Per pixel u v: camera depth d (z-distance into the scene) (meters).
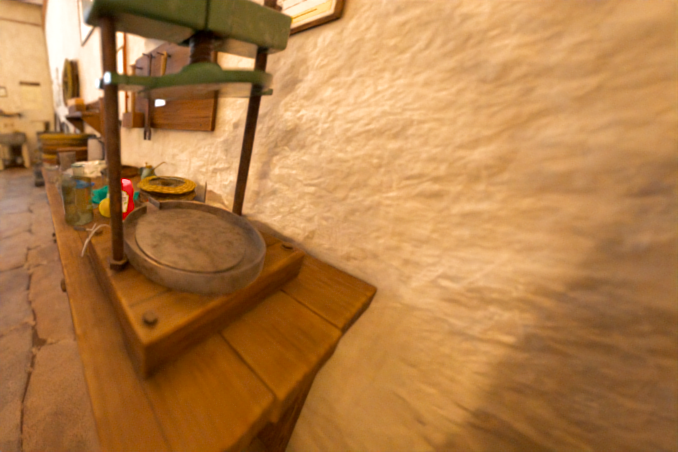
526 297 0.285
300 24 0.462
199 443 0.212
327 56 0.435
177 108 0.865
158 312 0.284
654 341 0.227
